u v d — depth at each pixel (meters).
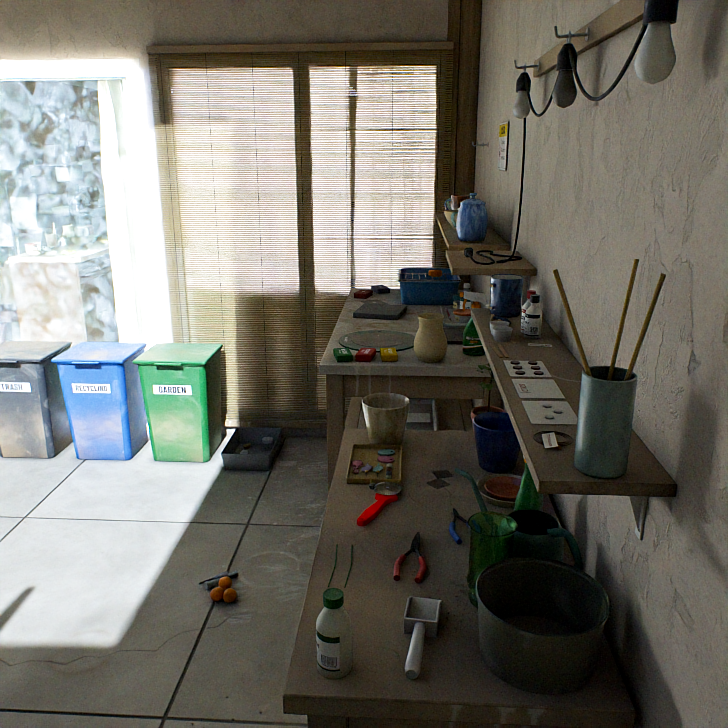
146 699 2.110
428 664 1.053
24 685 2.168
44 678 2.196
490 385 1.759
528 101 1.751
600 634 0.996
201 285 3.794
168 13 3.414
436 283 3.209
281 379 3.924
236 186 3.625
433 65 3.391
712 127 0.776
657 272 0.940
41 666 2.248
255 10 3.385
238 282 3.777
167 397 3.594
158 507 3.248
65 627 2.431
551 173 1.645
